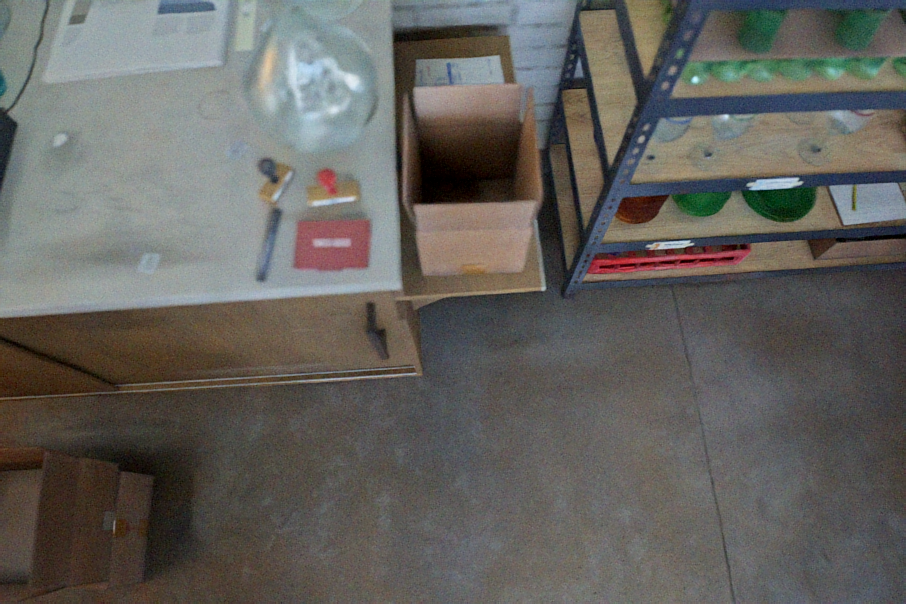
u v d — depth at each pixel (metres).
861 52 0.941
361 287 0.984
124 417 1.821
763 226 1.574
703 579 1.628
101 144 1.082
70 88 1.133
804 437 1.761
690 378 1.836
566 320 1.909
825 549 1.645
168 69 1.137
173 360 1.528
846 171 1.286
